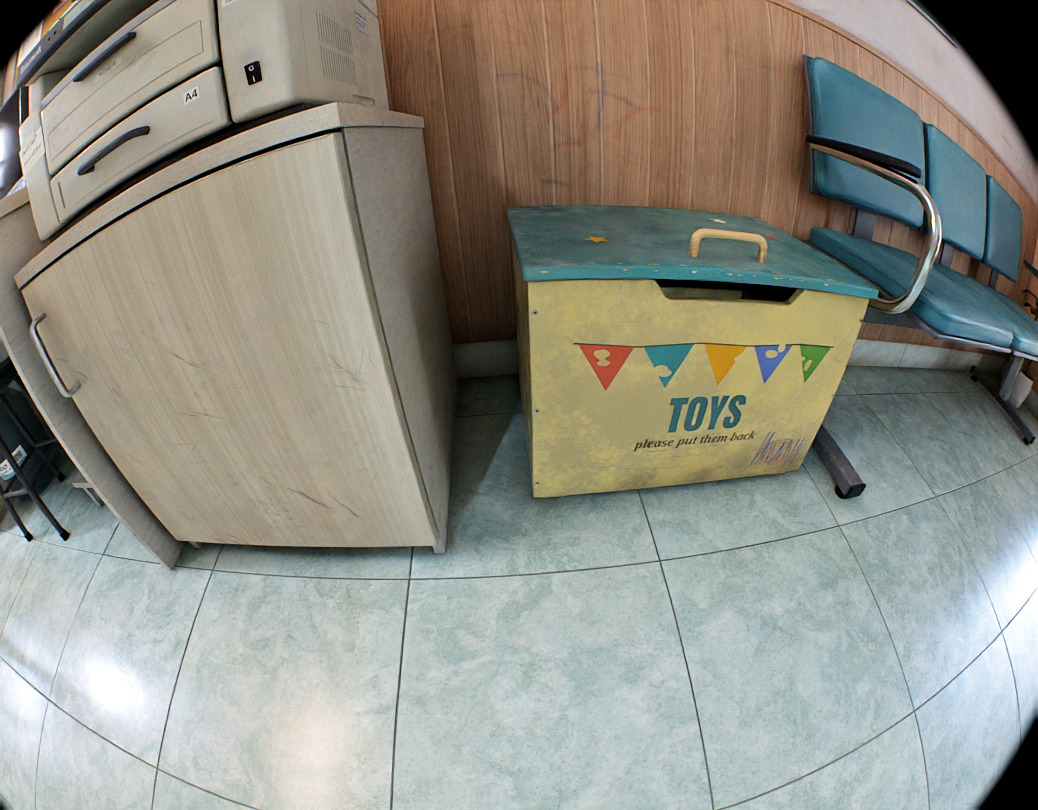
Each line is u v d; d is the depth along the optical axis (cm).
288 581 62.9
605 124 63.1
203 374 39.5
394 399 43.0
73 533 70.6
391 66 54.7
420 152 60.7
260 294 34.0
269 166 26.2
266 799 35.2
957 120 32.8
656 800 34.4
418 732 44.5
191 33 17.2
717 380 54.4
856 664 40.0
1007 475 53.5
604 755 40.3
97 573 62.0
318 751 41.7
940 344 88.5
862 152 37.1
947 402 81.1
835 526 59.6
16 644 42.5
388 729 44.7
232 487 52.3
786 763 33.1
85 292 30.3
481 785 38.8
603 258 44.8
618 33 49.4
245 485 51.9
